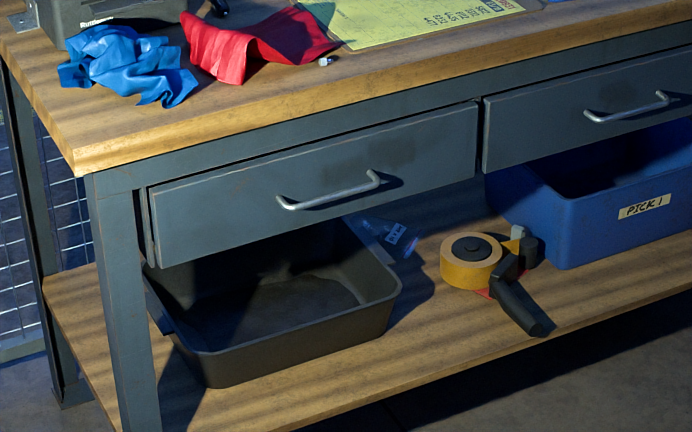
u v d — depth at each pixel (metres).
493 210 2.575
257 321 2.316
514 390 2.581
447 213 2.569
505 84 1.900
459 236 2.416
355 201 1.882
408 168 1.892
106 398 2.170
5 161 3.282
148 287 2.239
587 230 2.367
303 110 1.728
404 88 1.783
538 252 2.464
